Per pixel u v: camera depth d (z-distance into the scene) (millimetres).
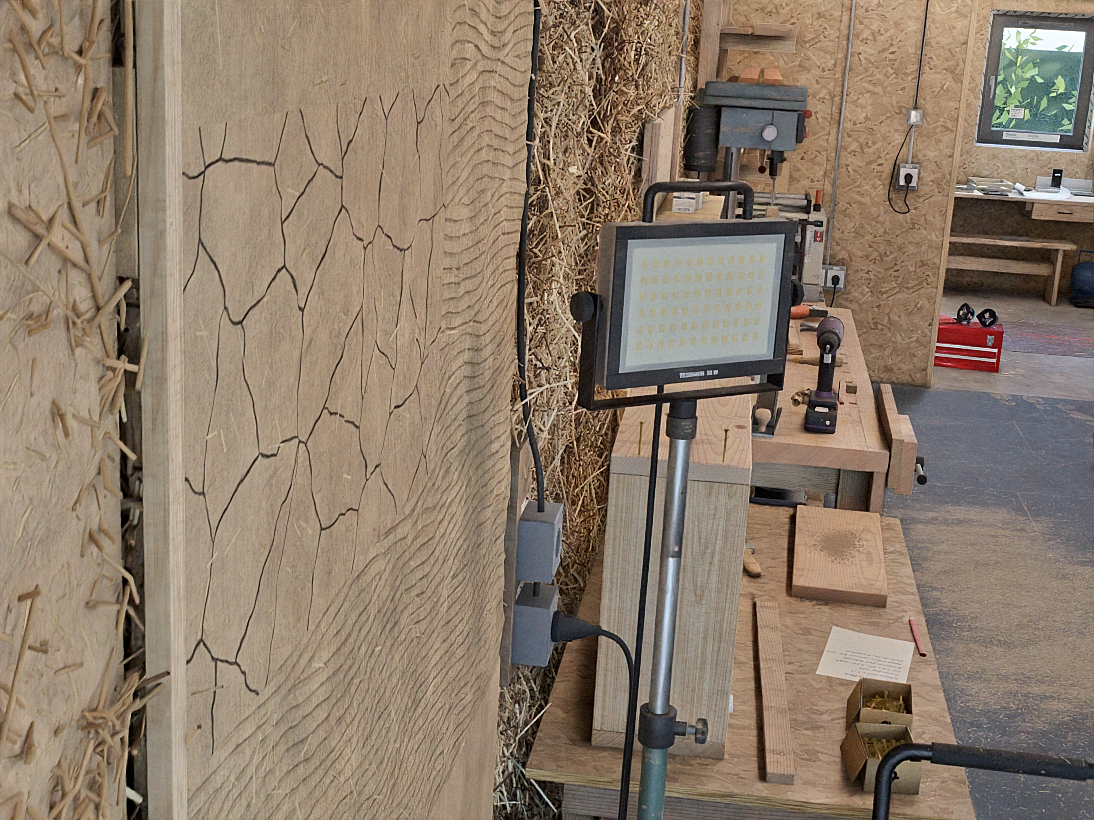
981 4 10705
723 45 5739
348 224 1040
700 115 5297
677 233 1624
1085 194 10715
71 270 679
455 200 1427
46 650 662
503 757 2143
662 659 1789
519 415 1999
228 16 771
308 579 1032
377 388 1182
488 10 1497
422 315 1327
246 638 899
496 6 1542
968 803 2130
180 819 807
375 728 1266
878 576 2921
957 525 5697
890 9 7471
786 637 2672
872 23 7499
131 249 720
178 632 779
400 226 1208
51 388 667
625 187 3267
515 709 2248
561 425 2771
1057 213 10369
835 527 3194
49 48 639
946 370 8329
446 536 1527
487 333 1661
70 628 713
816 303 6427
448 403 1474
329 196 996
